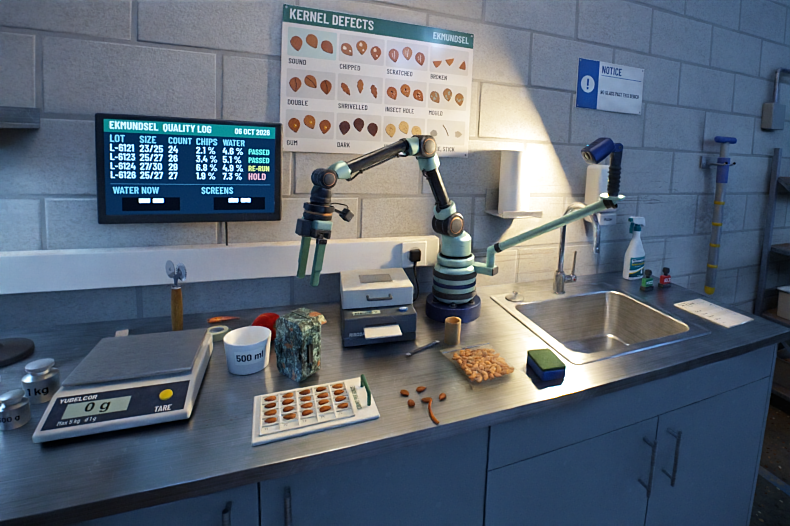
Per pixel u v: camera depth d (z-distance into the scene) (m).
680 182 2.011
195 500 0.658
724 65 2.068
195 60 1.141
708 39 2.000
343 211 1.021
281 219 1.206
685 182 2.026
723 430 1.269
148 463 0.642
